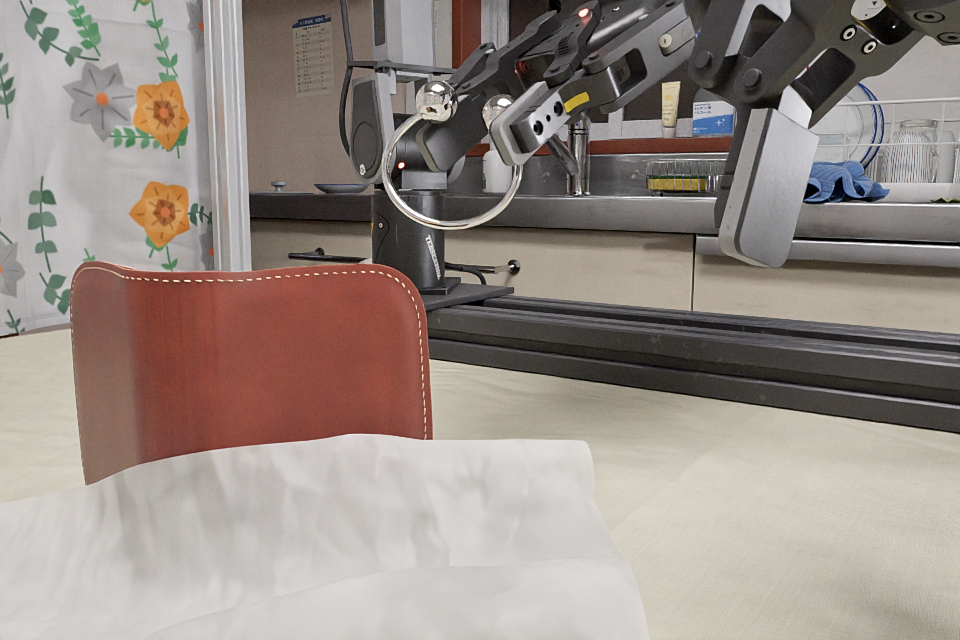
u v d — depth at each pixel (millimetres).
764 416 516
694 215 1133
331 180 2362
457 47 2060
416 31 708
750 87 218
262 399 296
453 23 2057
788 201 224
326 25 2300
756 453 445
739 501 377
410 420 323
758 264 226
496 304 729
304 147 2404
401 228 716
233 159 927
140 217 887
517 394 568
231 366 288
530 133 363
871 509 368
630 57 380
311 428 307
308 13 2331
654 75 379
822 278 1081
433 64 721
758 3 230
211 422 287
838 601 286
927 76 1523
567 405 540
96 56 841
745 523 352
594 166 1890
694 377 561
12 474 407
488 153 1937
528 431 482
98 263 315
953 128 1511
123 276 287
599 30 402
